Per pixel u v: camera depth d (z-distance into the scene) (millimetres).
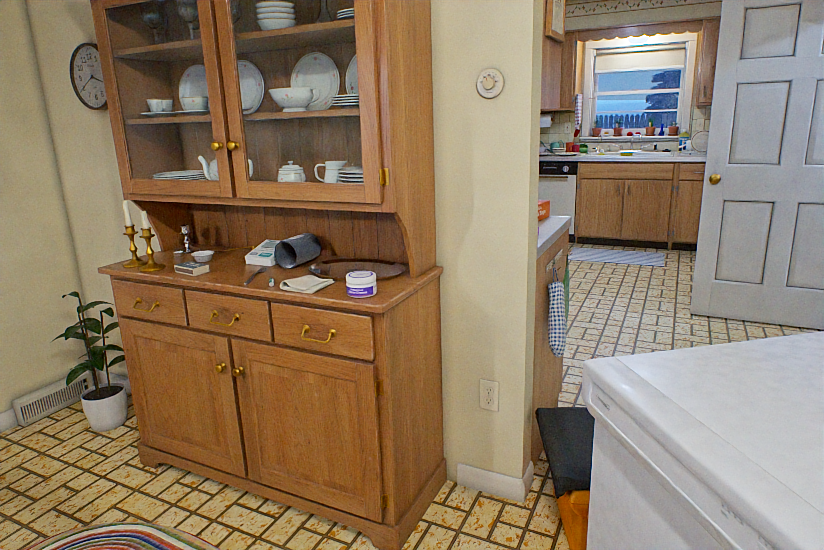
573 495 1591
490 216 1775
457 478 2086
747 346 1144
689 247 5362
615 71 5771
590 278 4607
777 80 3165
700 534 845
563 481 1586
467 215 1809
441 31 1693
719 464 772
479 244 1817
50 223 2697
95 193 2626
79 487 2155
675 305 3907
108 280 2754
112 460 2323
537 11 1604
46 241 2687
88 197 2657
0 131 2462
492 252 1803
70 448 2421
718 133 3367
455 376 1988
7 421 2584
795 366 1049
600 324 3611
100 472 2245
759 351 1119
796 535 639
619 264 4991
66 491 2133
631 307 3900
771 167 3281
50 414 2713
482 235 1804
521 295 1797
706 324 3546
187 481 2170
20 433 2554
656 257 5165
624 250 5479
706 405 924
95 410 2494
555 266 2192
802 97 3127
